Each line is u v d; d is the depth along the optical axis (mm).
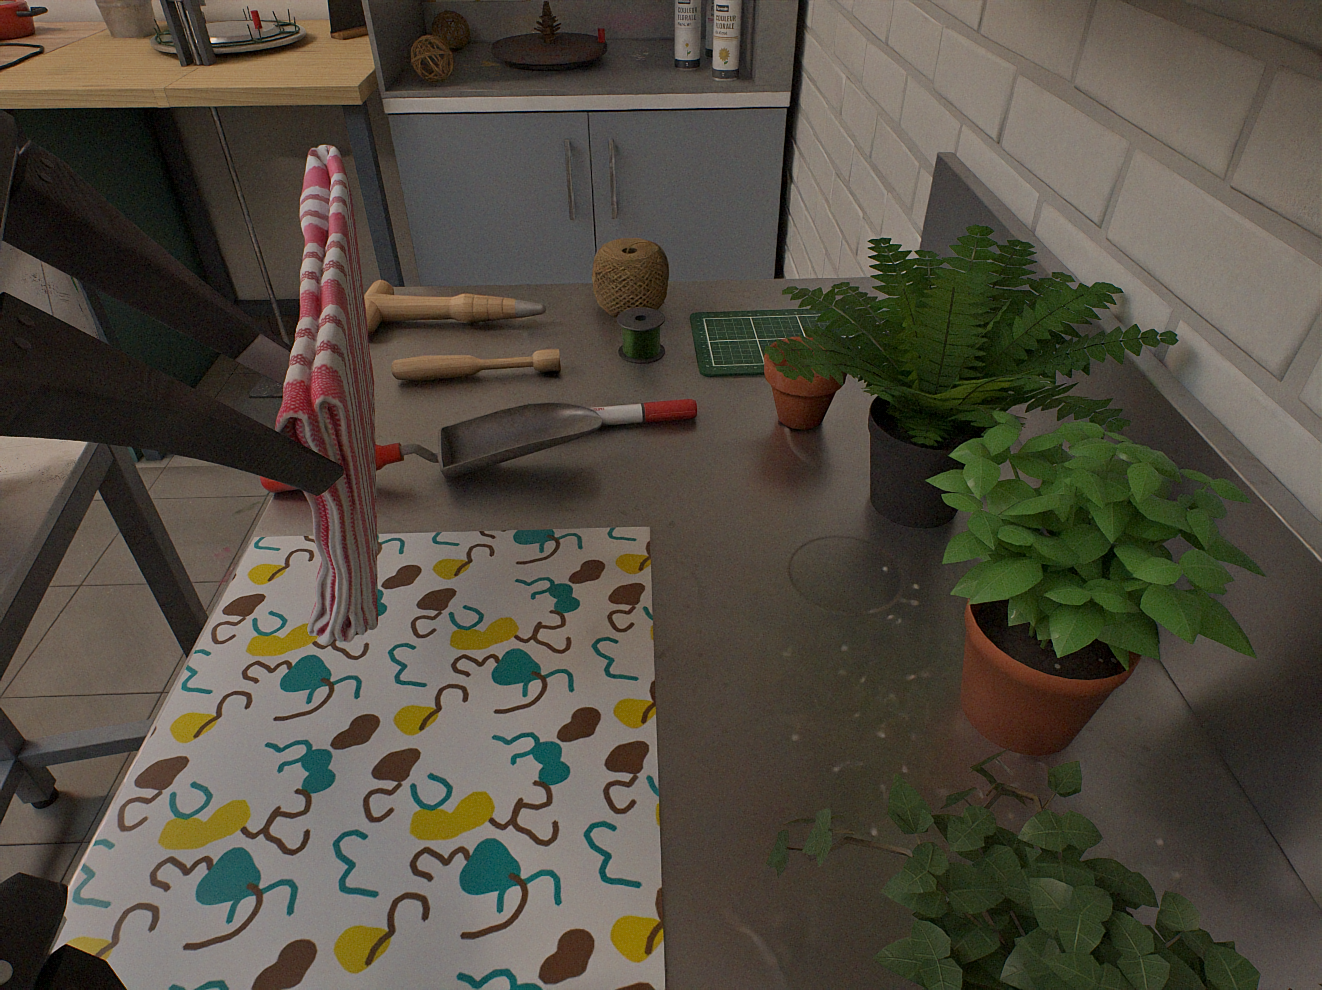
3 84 1691
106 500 1121
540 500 678
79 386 256
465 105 1763
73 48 1957
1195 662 508
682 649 555
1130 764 485
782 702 521
